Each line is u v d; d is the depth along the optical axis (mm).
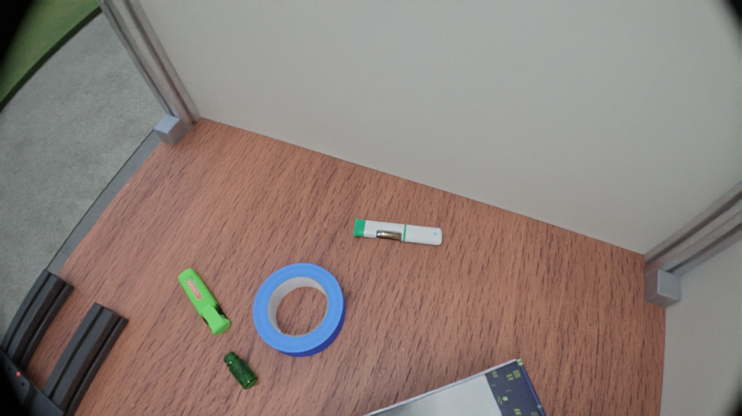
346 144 582
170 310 488
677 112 325
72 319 477
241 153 632
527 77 365
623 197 448
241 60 505
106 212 571
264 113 594
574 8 290
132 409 419
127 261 526
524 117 409
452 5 332
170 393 431
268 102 565
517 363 335
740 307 335
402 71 420
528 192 513
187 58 544
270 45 461
